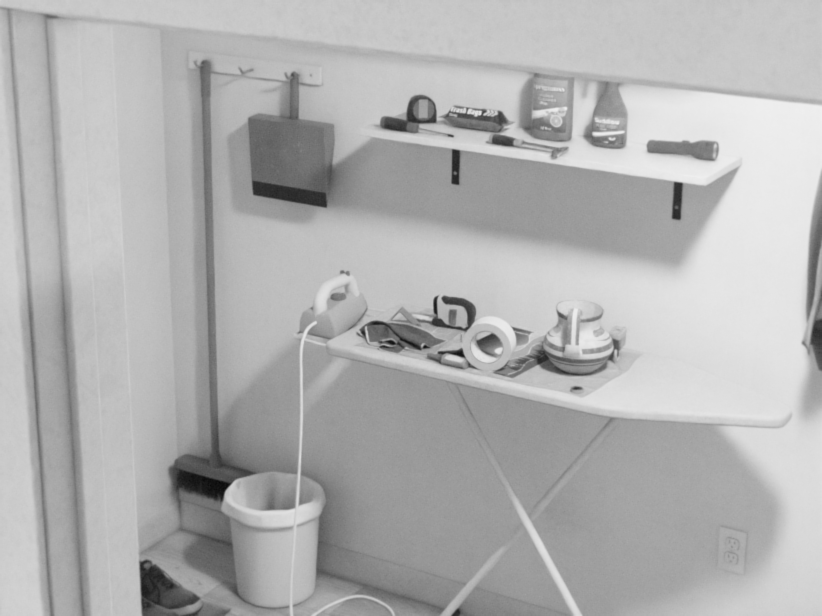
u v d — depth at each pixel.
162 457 4.799
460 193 4.089
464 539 4.379
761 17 1.027
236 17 1.243
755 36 1.032
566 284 3.999
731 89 1.051
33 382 1.492
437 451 4.347
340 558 4.621
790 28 1.019
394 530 4.499
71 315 1.502
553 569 3.944
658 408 3.559
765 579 3.930
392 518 4.491
